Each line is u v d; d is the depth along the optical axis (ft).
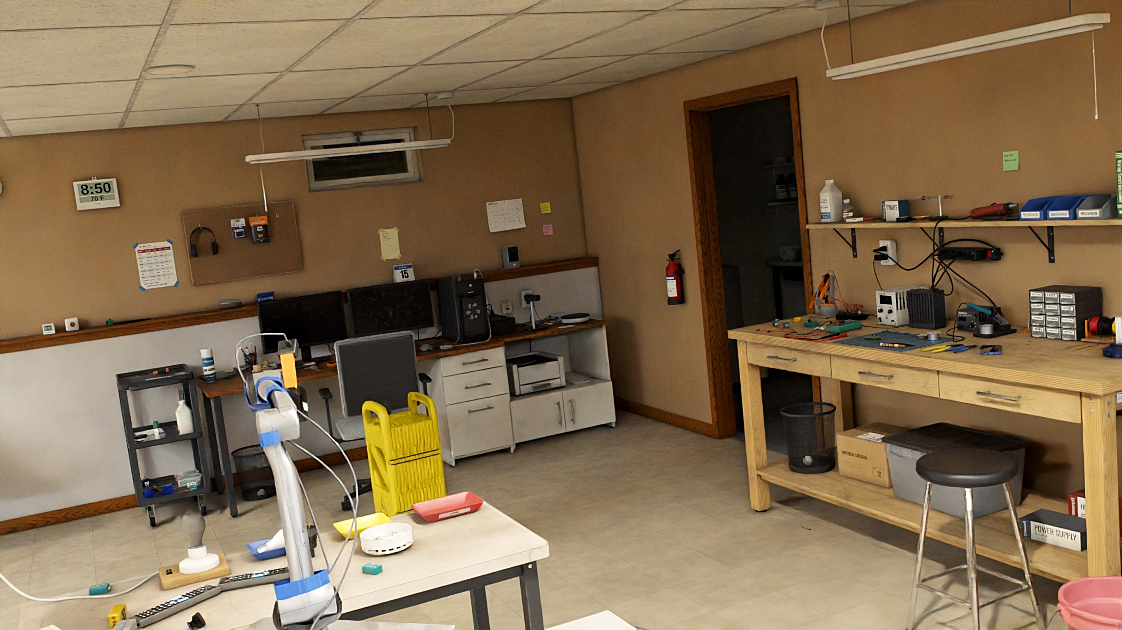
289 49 12.959
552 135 24.474
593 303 24.698
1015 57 13.191
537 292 24.033
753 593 13.207
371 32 12.364
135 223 20.584
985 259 13.996
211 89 15.993
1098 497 10.549
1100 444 10.437
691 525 16.013
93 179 20.169
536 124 24.275
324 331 21.155
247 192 21.499
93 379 19.981
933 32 14.351
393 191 22.870
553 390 22.299
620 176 23.026
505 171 24.010
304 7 10.409
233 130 21.292
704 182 20.337
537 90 22.017
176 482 20.162
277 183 21.756
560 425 22.172
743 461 19.187
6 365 19.297
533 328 22.212
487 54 15.454
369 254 22.727
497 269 23.997
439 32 12.919
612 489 18.324
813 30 16.580
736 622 12.415
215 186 21.210
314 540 8.502
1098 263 12.555
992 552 11.963
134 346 20.271
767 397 24.232
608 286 24.336
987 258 13.968
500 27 13.043
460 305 21.234
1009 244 13.727
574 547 15.596
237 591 7.925
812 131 16.977
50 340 19.565
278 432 6.334
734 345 24.865
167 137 20.740
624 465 19.779
